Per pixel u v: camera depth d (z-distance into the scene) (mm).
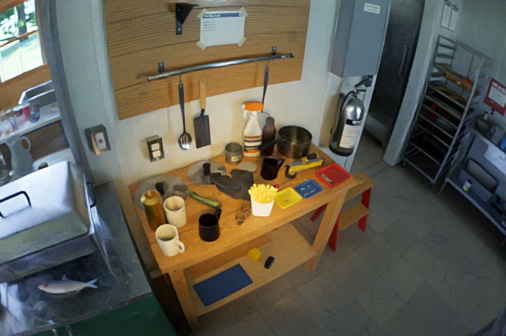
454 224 2262
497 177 2275
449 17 1934
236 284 1554
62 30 713
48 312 672
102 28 803
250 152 1447
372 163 2943
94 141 1010
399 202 2488
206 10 958
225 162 1423
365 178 2015
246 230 1106
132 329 956
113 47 857
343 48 1388
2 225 587
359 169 2846
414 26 2111
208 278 1576
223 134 1424
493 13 1606
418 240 2127
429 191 2631
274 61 1286
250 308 1688
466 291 1671
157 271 1777
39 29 2096
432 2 1735
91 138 995
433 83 2460
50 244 637
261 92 1389
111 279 822
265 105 1455
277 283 1840
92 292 771
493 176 2328
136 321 932
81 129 987
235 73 1219
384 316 1613
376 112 2987
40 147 2903
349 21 1271
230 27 1060
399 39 2338
